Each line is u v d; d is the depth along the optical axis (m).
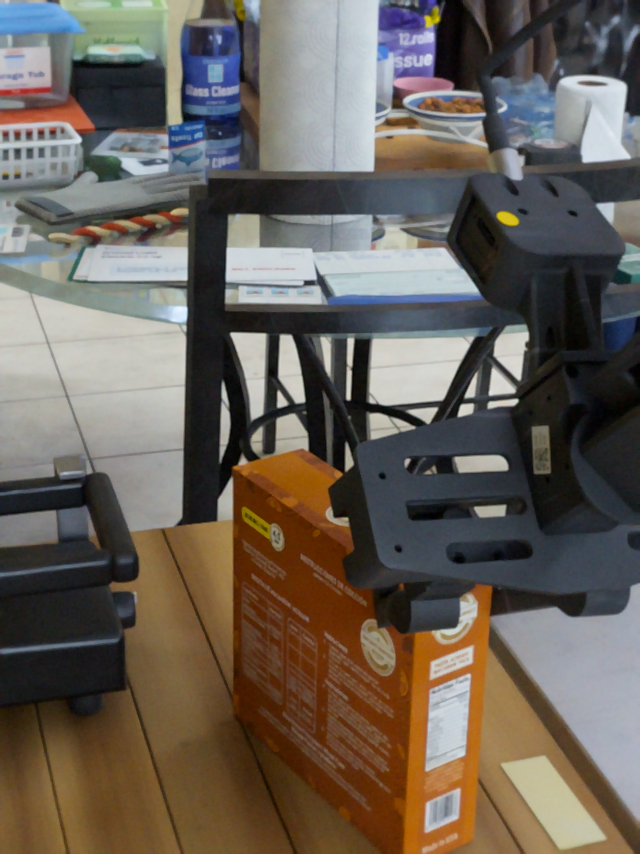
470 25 2.811
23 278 3.923
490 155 0.551
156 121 2.273
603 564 0.522
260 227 2.793
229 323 1.075
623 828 0.785
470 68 2.826
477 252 0.535
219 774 0.694
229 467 2.274
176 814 0.668
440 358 3.496
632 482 0.483
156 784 0.686
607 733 0.837
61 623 0.719
